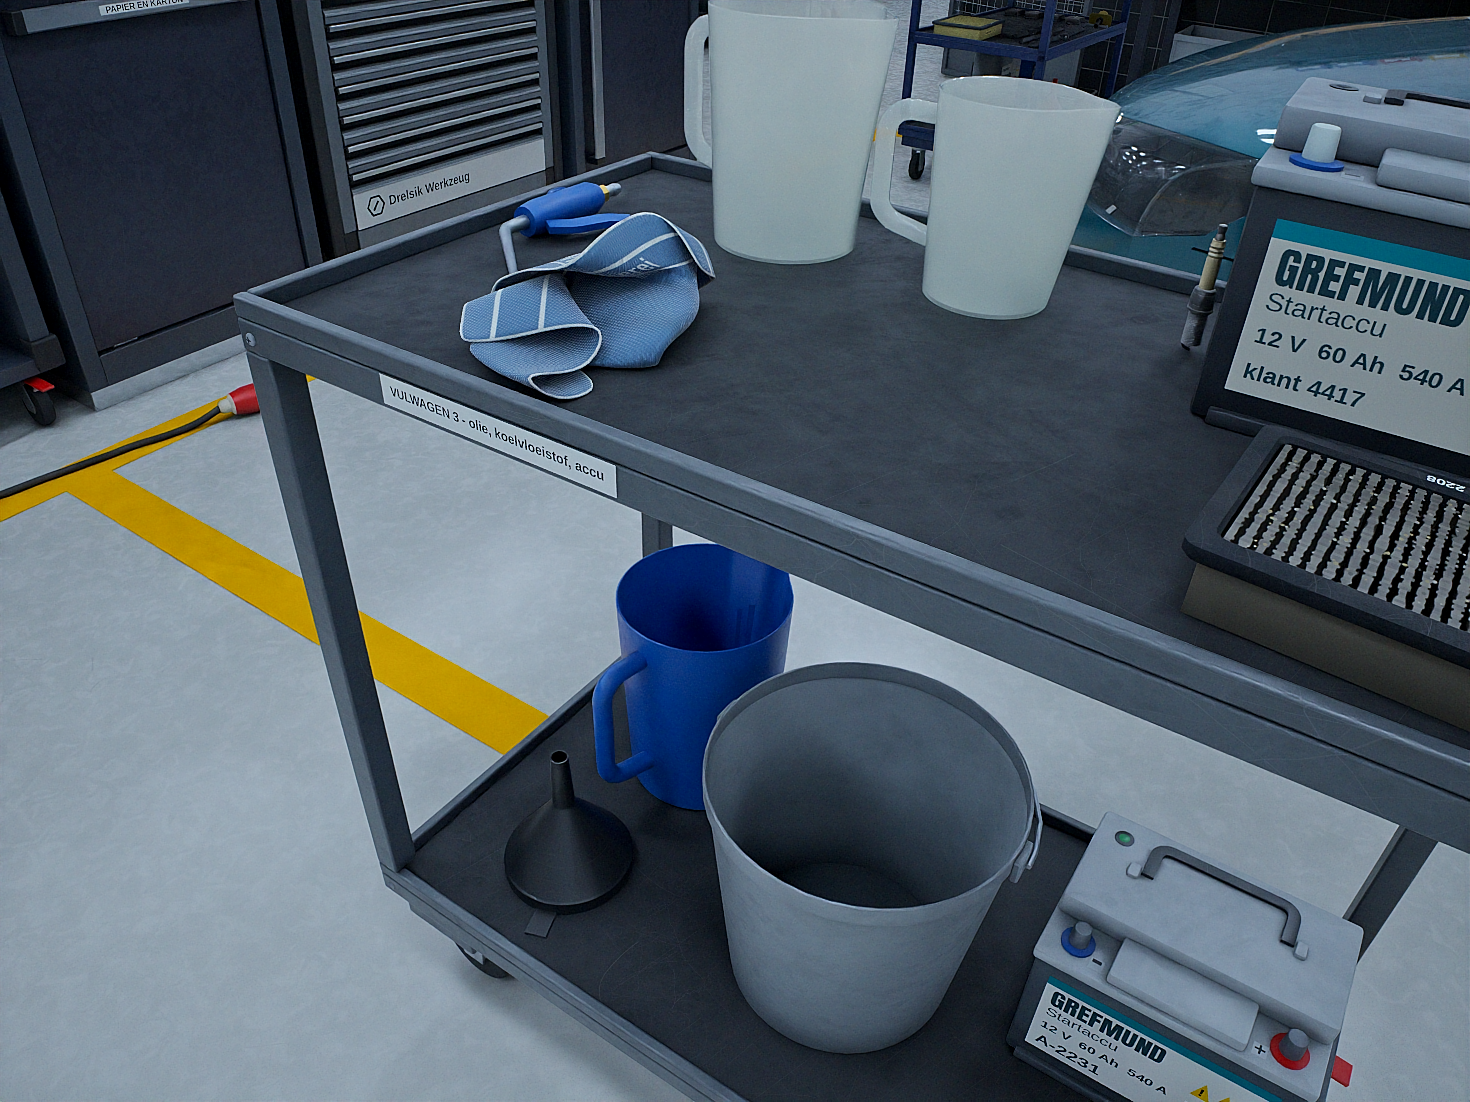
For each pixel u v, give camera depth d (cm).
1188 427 65.2
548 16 308.0
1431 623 42.3
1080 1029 90.9
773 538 55.5
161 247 234.6
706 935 107.3
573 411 64.2
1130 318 79.3
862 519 55.4
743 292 80.8
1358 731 41.9
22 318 214.4
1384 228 55.4
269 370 76.3
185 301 244.3
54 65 201.5
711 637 127.7
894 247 90.4
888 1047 97.8
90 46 206.0
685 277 72.7
